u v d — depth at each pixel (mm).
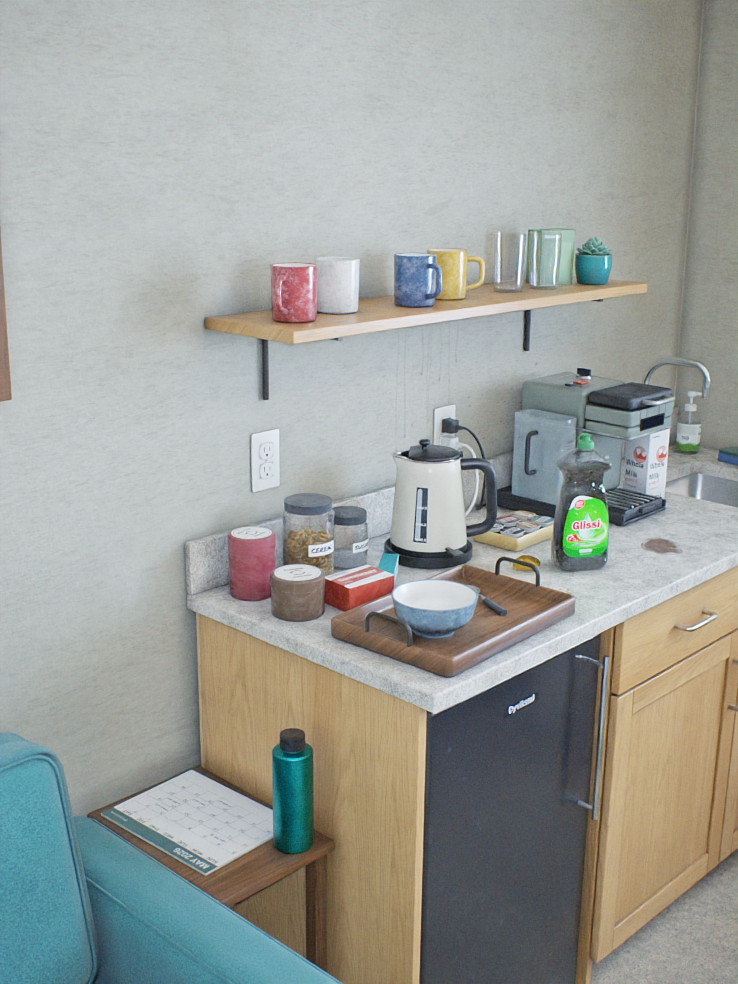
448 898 2099
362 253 2437
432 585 2147
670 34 3074
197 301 2164
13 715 2056
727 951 2694
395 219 2486
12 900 1762
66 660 2113
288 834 2056
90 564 2110
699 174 3261
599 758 2299
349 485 2545
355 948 2146
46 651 2079
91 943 1890
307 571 2179
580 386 2734
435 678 1928
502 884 2219
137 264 2056
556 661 2197
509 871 2227
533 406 2793
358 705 2013
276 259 2277
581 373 2828
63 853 1840
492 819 2149
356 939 2139
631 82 2991
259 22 2137
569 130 2848
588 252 2711
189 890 1898
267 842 2102
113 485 2112
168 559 2234
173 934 1803
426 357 2641
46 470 2008
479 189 2656
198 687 2351
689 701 2569
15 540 1992
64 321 1976
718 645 2600
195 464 2235
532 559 2410
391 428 2605
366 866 2080
